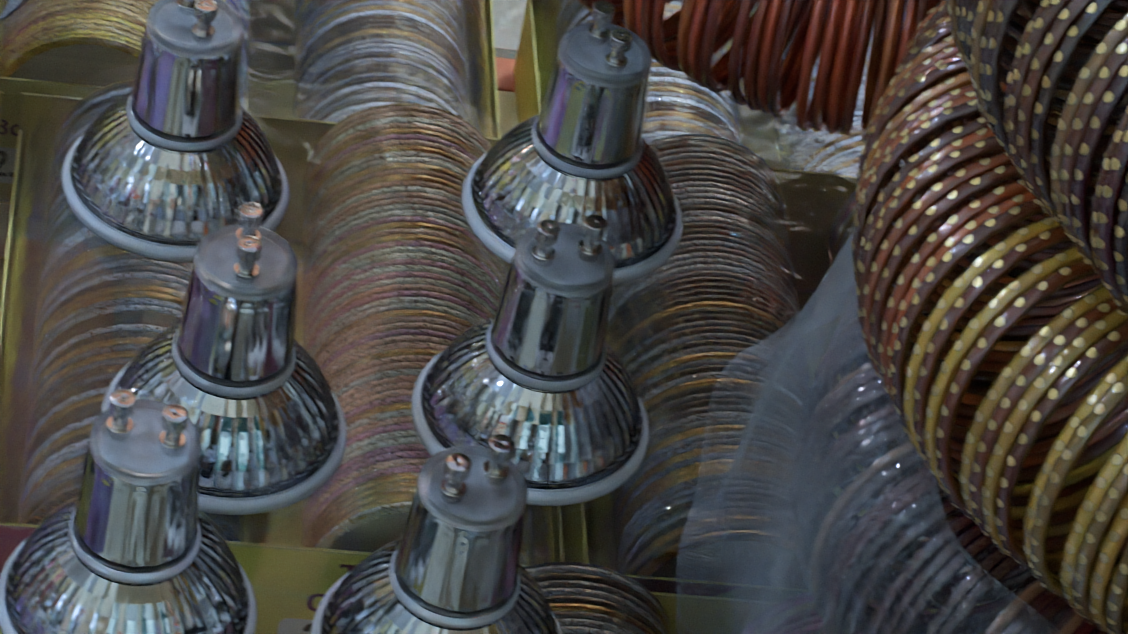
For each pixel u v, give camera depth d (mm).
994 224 685
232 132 848
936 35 748
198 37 827
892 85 746
